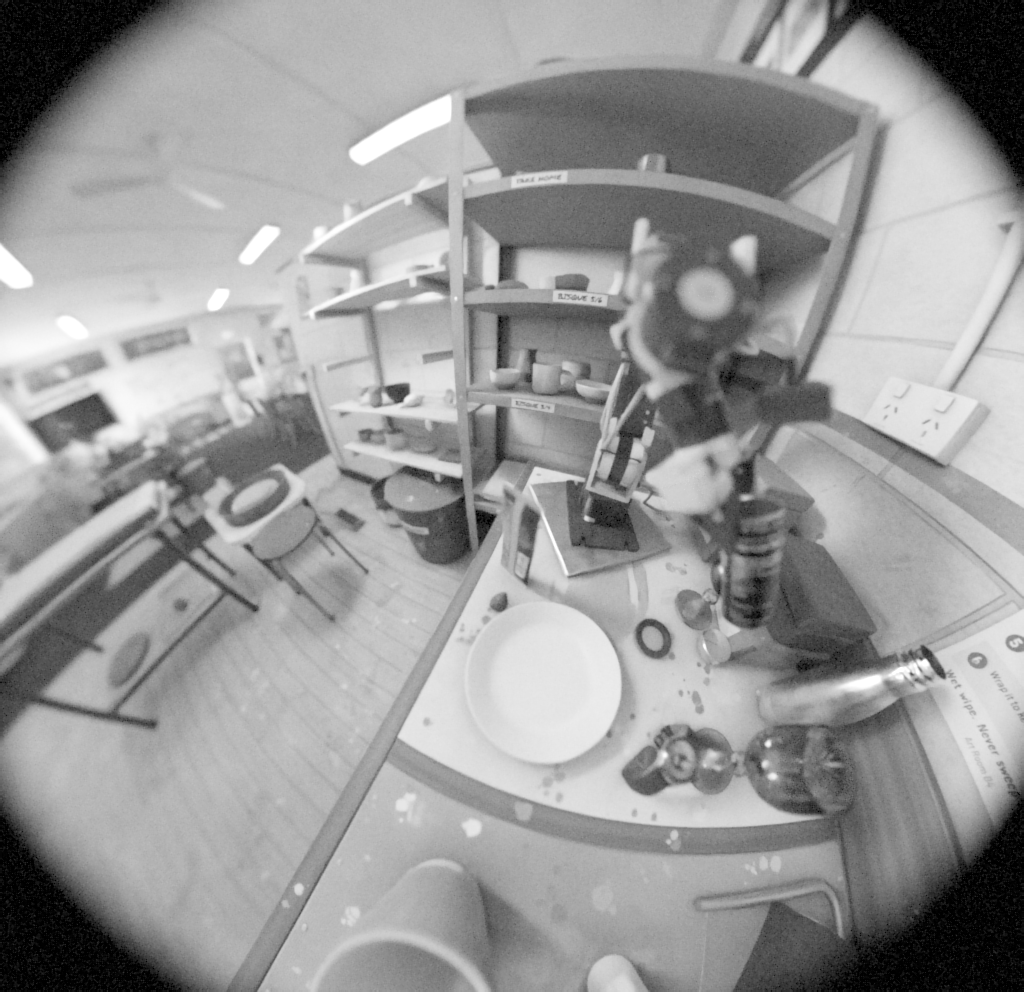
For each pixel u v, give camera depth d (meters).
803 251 0.143
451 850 0.072
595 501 0.351
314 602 0.729
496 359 0.744
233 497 0.809
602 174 0.187
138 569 0.634
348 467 1.655
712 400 0.118
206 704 0.358
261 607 0.772
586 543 0.345
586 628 0.242
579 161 0.275
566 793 0.113
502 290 0.379
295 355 5.032
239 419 3.456
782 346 0.230
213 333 2.722
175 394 2.370
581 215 0.305
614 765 0.129
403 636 0.817
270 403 1.857
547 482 0.511
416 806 0.099
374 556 1.137
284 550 0.613
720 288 0.059
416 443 0.987
